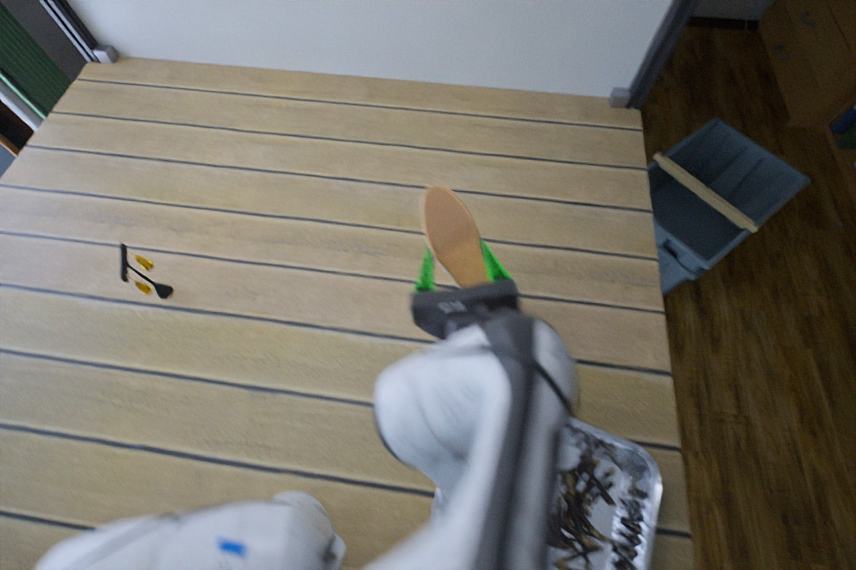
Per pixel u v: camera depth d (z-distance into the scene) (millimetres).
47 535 704
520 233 959
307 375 820
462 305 474
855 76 1973
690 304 1805
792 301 1805
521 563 209
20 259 947
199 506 721
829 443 1550
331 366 827
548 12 978
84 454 761
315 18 1071
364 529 702
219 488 733
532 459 253
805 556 1395
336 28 1087
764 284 1843
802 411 1602
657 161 1633
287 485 733
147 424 783
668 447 752
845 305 1793
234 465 749
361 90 1179
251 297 896
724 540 1419
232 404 797
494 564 197
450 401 330
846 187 2071
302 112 1143
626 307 874
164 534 380
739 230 1775
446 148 1078
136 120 1138
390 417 355
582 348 836
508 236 956
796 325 1756
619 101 1116
